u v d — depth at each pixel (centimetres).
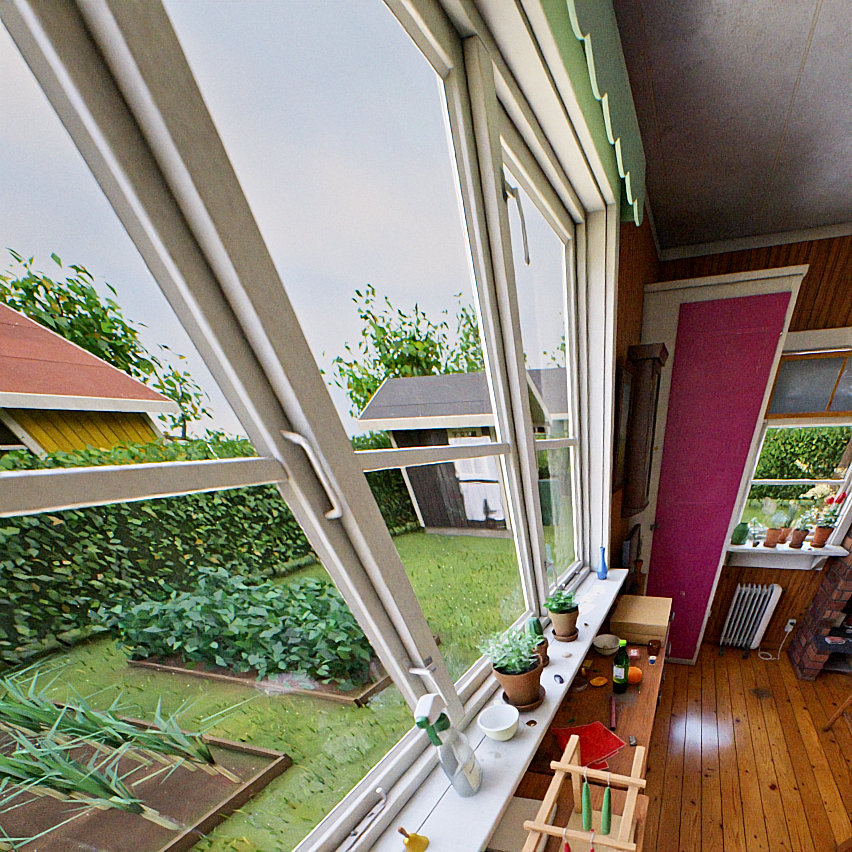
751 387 153.4
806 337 166.0
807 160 108.8
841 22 71.9
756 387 153.0
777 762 192.4
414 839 53.0
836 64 80.2
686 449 175.1
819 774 185.0
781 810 168.2
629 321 128.4
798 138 100.4
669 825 163.2
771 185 119.5
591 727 107.7
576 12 45.9
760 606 255.6
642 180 88.0
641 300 141.3
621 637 151.6
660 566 221.4
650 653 147.0
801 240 148.3
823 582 240.7
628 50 75.9
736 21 71.1
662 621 144.4
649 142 100.2
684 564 216.6
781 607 264.2
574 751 57.1
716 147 102.7
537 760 100.2
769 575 249.8
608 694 124.7
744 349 145.9
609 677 133.4
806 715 223.1
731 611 257.2
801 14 70.2
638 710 117.1
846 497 211.8
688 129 96.2
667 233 146.6
